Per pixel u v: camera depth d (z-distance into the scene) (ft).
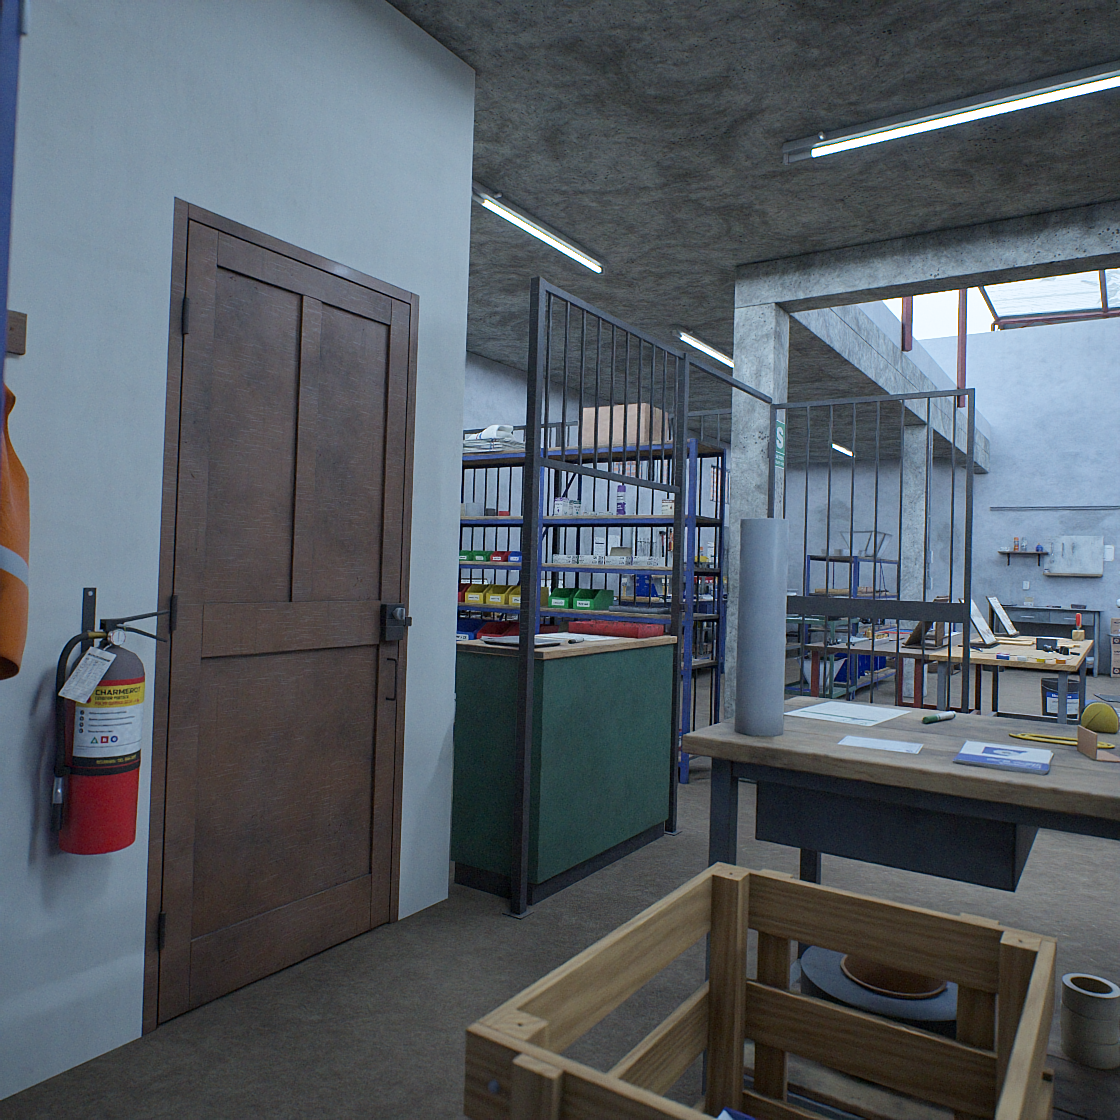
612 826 11.354
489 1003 7.702
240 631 7.714
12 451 5.993
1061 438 39.033
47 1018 6.363
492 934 9.153
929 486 28.620
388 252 9.165
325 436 8.540
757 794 6.090
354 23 8.715
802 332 18.135
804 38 9.491
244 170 7.670
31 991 6.267
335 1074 6.555
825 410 30.881
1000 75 10.057
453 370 10.068
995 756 5.250
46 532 6.316
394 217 9.230
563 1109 2.718
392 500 9.272
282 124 8.002
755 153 12.143
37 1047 6.305
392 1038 7.081
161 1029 7.096
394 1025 7.283
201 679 7.437
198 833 7.433
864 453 41.304
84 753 6.151
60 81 6.341
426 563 9.733
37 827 6.290
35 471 6.245
